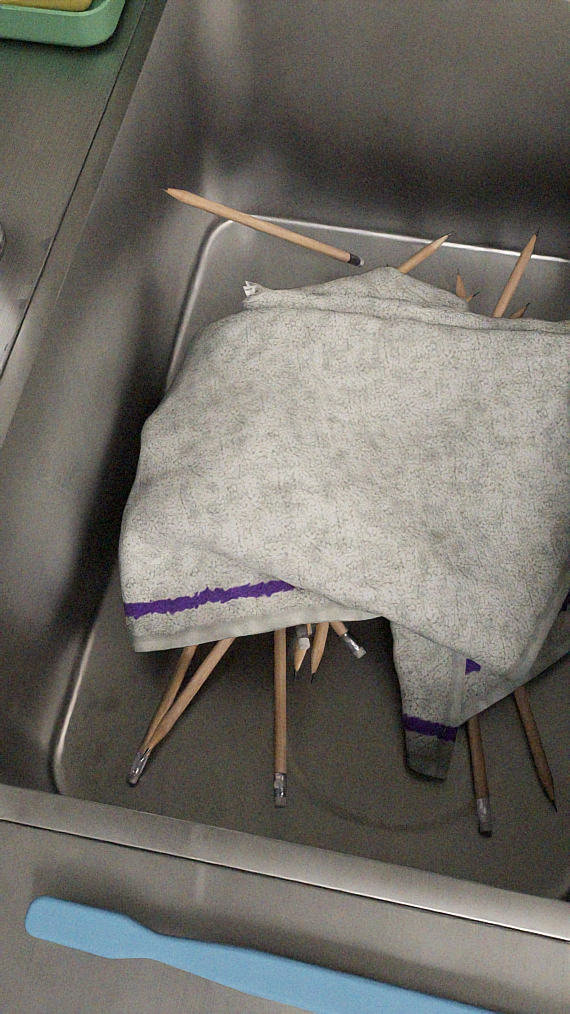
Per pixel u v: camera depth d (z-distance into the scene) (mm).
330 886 293
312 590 486
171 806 494
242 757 505
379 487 500
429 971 282
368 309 557
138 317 530
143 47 470
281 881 294
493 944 285
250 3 520
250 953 270
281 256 662
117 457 536
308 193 648
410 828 488
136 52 468
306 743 508
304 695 520
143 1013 278
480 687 509
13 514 391
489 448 523
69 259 409
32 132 443
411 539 486
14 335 390
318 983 266
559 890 472
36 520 420
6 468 375
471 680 511
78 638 520
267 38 539
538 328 551
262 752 506
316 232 672
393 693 520
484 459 522
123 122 448
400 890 292
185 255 617
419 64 535
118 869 296
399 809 492
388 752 505
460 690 504
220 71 559
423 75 541
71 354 429
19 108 451
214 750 507
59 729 510
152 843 299
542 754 497
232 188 650
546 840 484
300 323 542
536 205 616
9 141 441
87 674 526
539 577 523
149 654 531
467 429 526
